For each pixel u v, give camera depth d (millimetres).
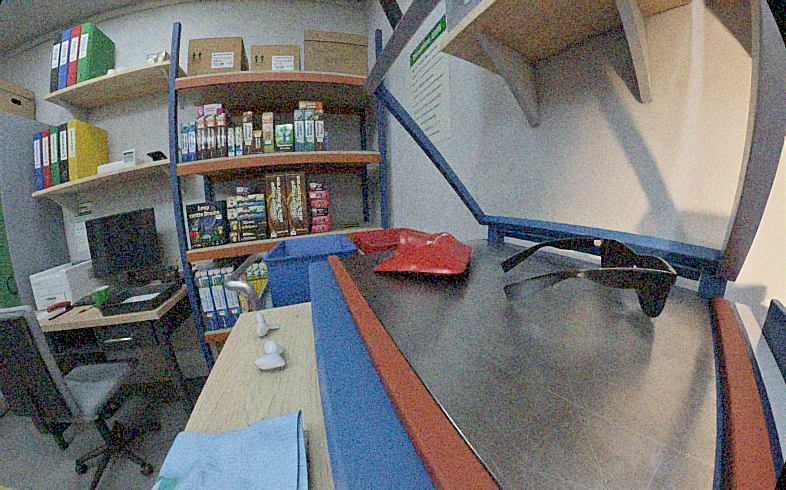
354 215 1659
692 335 87
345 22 1365
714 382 51
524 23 285
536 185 455
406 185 1103
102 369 645
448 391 102
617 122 267
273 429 132
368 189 1668
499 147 543
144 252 951
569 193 381
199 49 785
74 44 479
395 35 216
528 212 486
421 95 866
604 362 97
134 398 1007
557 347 119
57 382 336
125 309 638
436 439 73
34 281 497
